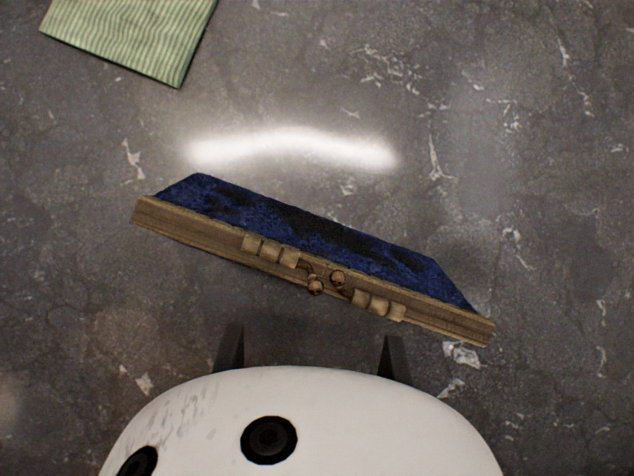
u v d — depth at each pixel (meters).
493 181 0.196
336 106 0.187
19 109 0.174
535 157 0.197
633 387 0.213
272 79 0.183
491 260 0.199
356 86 0.187
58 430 0.188
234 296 0.190
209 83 0.181
